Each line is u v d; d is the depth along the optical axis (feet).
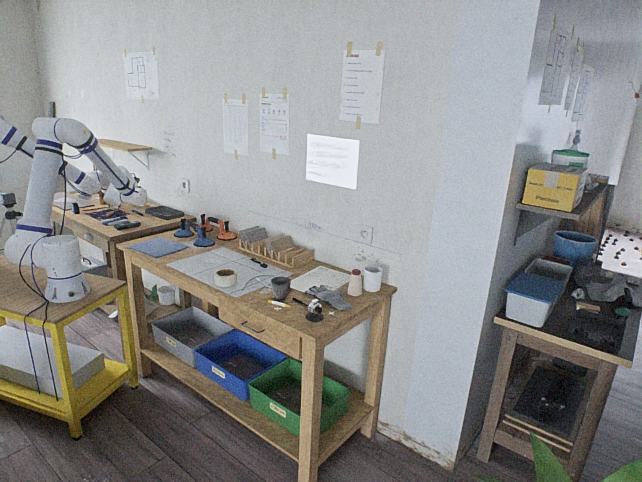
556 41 5.513
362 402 7.247
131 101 9.994
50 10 11.531
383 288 6.540
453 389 6.407
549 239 8.568
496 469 6.829
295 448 6.235
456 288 6.012
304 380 5.571
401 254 6.436
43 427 7.167
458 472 6.750
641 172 19.637
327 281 6.683
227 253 7.578
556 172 5.405
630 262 16.314
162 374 8.716
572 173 5.396
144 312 8.271
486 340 6.332
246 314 5.926
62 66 11.782
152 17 8.818
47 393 7.232
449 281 6.055
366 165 6.462
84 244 13.485
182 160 9.268
